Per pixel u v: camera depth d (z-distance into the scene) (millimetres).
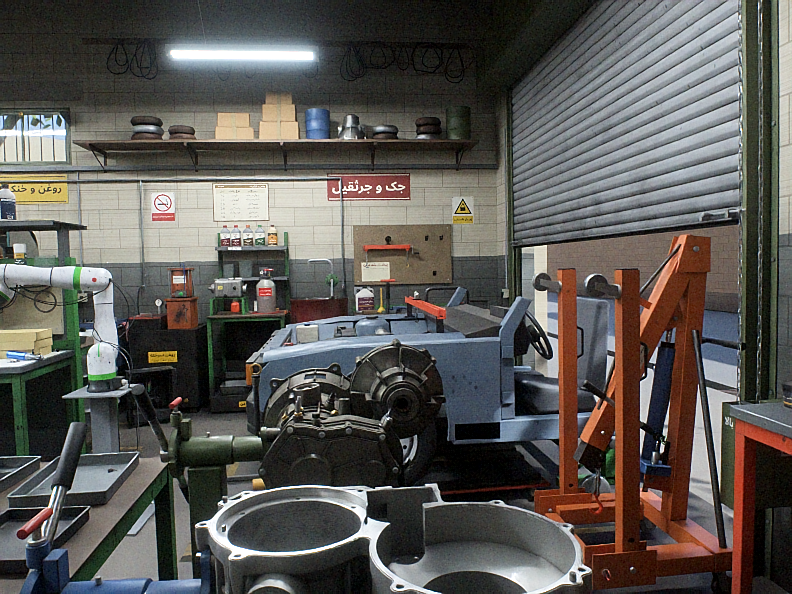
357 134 5844
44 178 5904
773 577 2396
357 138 5811
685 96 2806
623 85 3417
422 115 6290
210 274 6136
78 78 5899
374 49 6202
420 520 883
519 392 3477
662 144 3037
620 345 2197
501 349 3065
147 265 6063
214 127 6067
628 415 2198
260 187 6141
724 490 2239
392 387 1431
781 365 2338
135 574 2578
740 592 1851
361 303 6074
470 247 6416
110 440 3095
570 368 2771
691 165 2797
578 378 3427
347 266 6284
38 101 5869
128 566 2649
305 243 6225
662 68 2999
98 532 1222
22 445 2977
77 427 928
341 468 1261
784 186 2297
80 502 1360
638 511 2221
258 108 6105
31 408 3575
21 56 5829
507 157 5601
